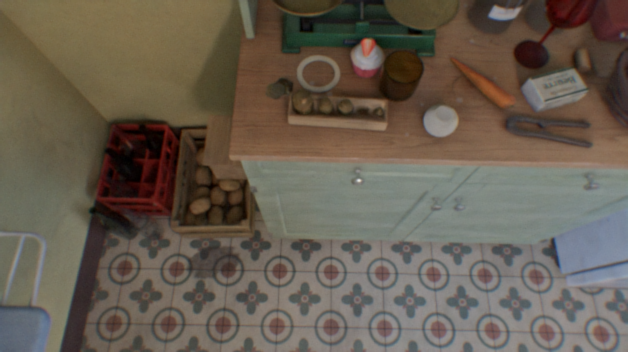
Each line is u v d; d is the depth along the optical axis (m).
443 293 1.545
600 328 1.509
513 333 1.497
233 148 0.787
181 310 1.507
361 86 0.844
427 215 1.188
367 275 1.565
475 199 1.062
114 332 1.477
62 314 1.343
